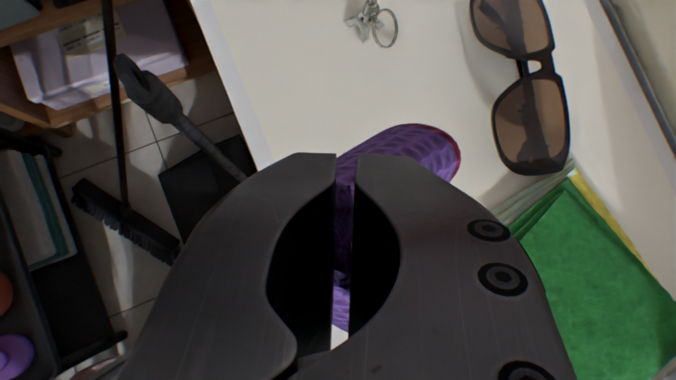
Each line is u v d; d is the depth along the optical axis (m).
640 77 0.413
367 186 0.118
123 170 0.910
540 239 0.364
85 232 1.130
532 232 0.364
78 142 1.153
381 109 0.386
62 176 1.141
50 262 1.018
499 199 0.383
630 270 0.365
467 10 0.400
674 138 0.404
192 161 1.147
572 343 0.356
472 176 0.384
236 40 0.385
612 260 0.365
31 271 1.046
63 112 1.060
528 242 0.363
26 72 0.961
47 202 1.008
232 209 0.104
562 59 0.400
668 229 0.388
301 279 0.117
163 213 1.145
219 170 1.080
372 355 0.072
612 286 0.363
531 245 0.363
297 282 0.115
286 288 0.107
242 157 1.087
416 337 0.075
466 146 0.386
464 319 0.078
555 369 0.071
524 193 0.380
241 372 0.069
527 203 0.375
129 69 0.327
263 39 0.387
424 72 0.391
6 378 0.785
